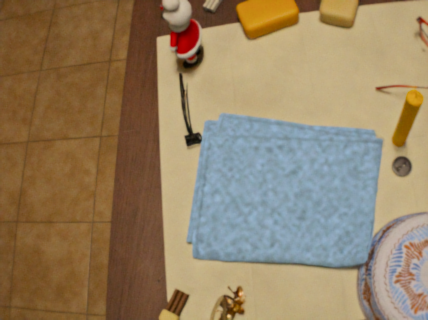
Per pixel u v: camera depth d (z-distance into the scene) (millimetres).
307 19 762
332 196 647
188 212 693
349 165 656
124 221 707
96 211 1576
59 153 1676
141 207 709
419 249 552
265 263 649
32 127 1737
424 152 656
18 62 1860
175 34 686
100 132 1671
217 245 655
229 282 650
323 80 721
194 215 679
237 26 782
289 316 619
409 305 534
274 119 704
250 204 665
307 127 690
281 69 741
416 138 665
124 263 686
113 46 1785
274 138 690
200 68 768
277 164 676
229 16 792
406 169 650
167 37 800
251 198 667
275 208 657
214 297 646
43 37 1876
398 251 558
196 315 643
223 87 749
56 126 1716
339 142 670
